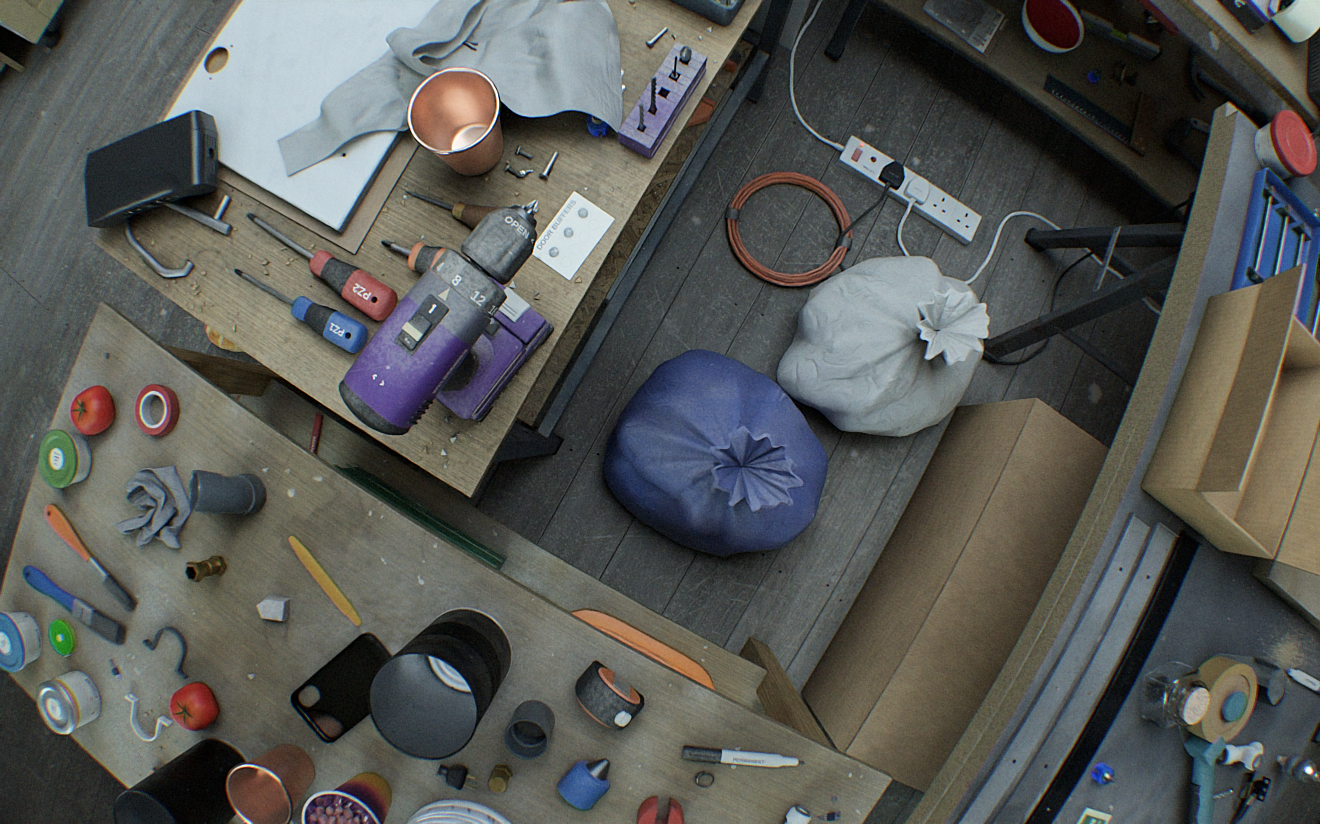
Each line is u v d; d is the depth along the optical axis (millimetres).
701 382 1326
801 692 1545
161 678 841
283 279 786
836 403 1408
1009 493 1206
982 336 1181
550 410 1350
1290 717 765
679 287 1594
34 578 831
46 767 1527
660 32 794
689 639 1312
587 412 1581
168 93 1617
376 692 667
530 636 848
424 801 837
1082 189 1608
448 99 730
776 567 1567
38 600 844
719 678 1308
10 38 1631
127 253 787
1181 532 775
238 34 779
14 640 787
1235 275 787
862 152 1578
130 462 855
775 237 1599
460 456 777
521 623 848
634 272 1362
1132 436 820
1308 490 656
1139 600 773
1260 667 759
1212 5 790
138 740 836
